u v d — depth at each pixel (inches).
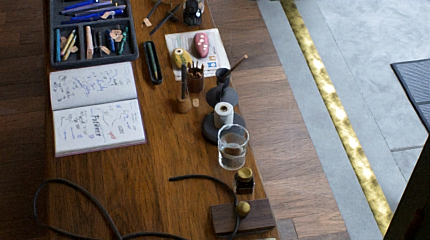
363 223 82.45
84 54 59.18
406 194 26.91
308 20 111.30
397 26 110.65
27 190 85.20
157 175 50.31
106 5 64.26
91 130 53.12
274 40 107.42
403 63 103.58
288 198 84.98
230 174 50.50
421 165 25.15
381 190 86.11
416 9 114.11
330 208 83.99
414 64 103.46
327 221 82.57
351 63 103.77
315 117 95.29
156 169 50.72
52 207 48.05
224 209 46.98
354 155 90.19
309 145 91.48
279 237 46.61
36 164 88.24
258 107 96.53
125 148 52.17
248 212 45.66
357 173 87.97
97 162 51.11
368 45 106.98
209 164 51.16
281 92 98.85
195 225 47.16
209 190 49.39
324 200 84.86
